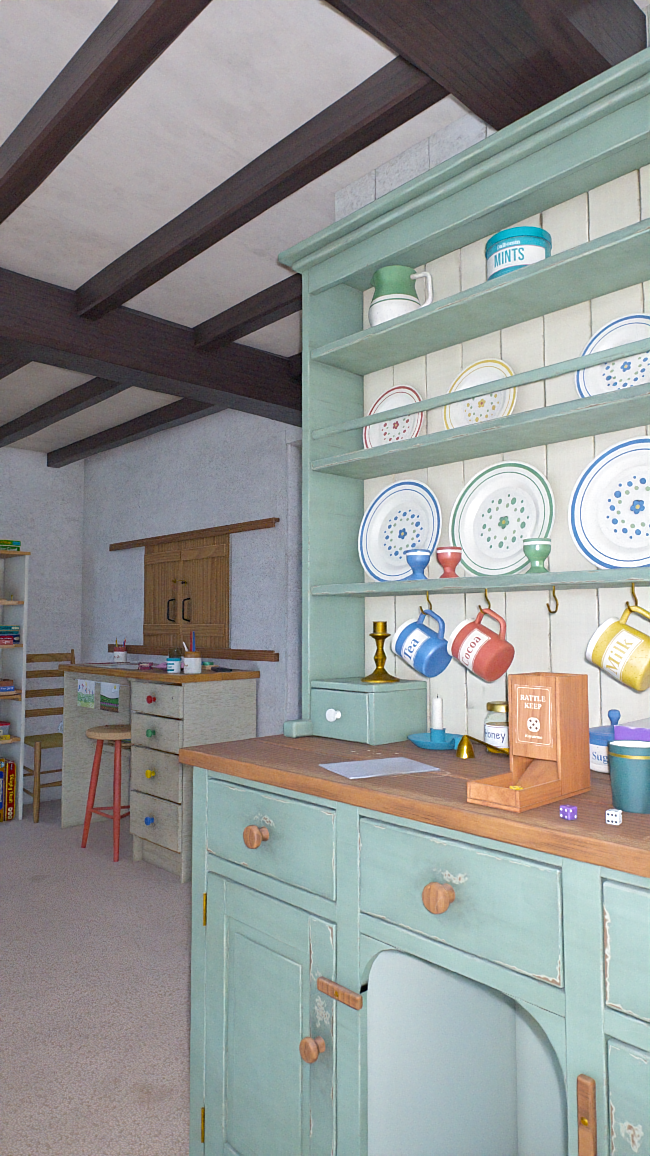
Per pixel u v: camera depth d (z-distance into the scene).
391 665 1.714
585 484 1.363
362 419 1.580
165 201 1.989
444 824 1.010
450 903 1.023
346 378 1.783
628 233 1.170
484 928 0.982
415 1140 1.229
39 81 1.548
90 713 4.285
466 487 1.560
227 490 3.865
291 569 3.501
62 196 1.965
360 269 1.596
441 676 1.609
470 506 1.548
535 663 1.446
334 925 1.185
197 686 3.364
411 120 1.670
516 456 1.497
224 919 1.392
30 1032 2.077
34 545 4.829
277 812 1.295
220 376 2.891
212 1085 1.395
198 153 1.786
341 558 1.742
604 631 1.151
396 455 1.536
